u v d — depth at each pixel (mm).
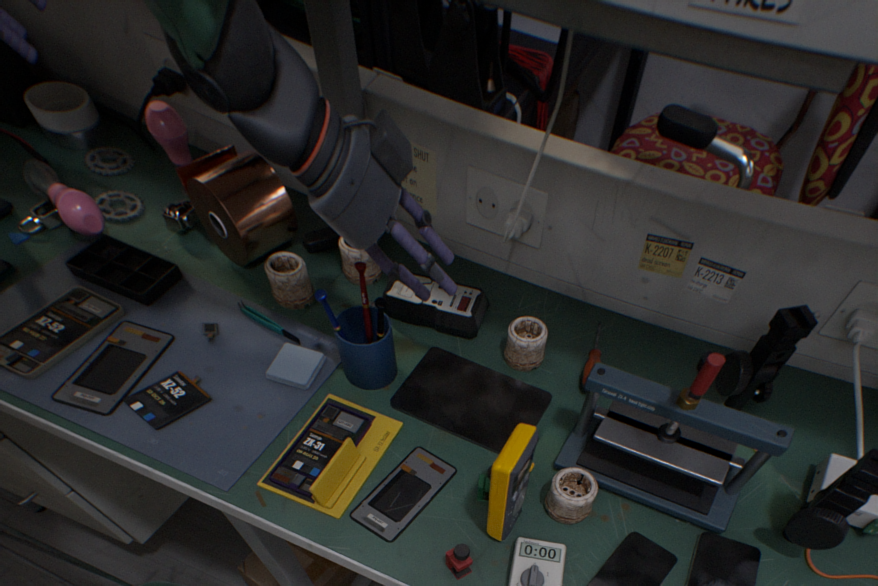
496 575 595
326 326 764
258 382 706
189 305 761
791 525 575
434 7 1013
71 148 892
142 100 897
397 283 765
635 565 600
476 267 837
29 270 772
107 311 739
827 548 572
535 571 558
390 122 485
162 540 1449
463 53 932
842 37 349
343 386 715
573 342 773
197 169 756
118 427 660
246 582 1267
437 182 767
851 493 541
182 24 387
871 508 613
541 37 1133
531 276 816
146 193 863
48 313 728
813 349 729
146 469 644
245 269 805
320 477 602
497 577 594
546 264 787
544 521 632
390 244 850
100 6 812
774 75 380
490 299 807
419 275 774
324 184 491
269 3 1132
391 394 713
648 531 631
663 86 1861
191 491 638
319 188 497
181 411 672
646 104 1912
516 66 1058
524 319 722
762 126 1836
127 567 1409
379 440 670
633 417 627
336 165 482
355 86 709
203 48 399
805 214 640
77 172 871
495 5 415
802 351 736
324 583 1196
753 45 374
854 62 357
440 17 1018
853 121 1155
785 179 1913
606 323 793
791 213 641
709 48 382
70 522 1461
